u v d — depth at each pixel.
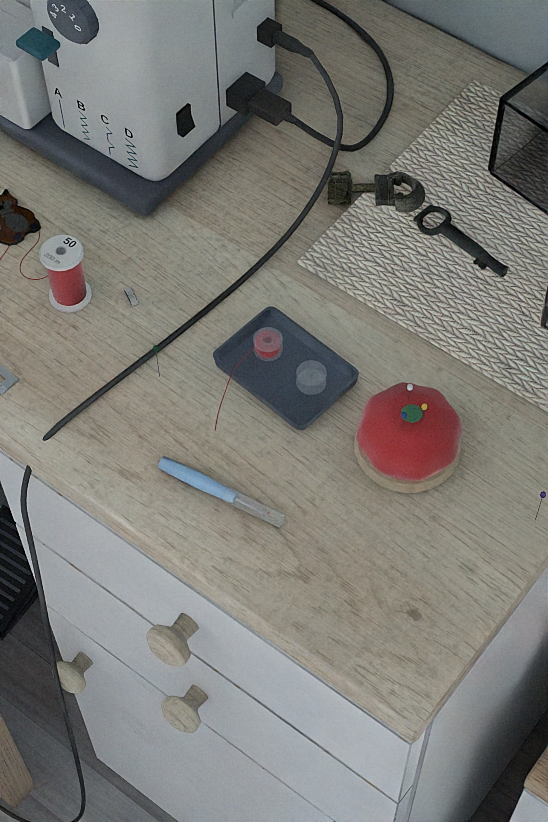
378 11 1.143
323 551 0.876
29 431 0.926
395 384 0.944
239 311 0.978
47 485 0.934
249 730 1.035
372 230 1.013
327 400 0.935
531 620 0.977
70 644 1.206
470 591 0.860
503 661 0.969
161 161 0.994
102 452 0.917
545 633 1.097
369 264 0.996
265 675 0.918
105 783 1.560
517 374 0.944
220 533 0.884
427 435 0.873
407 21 1.136
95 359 0.957
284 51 1.118
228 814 1.278
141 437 0.923
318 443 0.919
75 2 0.892
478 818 1.535
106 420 0.930
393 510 0.892
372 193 1.032
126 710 1.246
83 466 0.911
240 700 0.996
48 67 0.986
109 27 0.901
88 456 0.915
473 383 0.944
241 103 1.011
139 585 0.957
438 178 1.040
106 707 1.289
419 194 1.027
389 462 0.876
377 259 0.999
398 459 0.874
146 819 1.538
